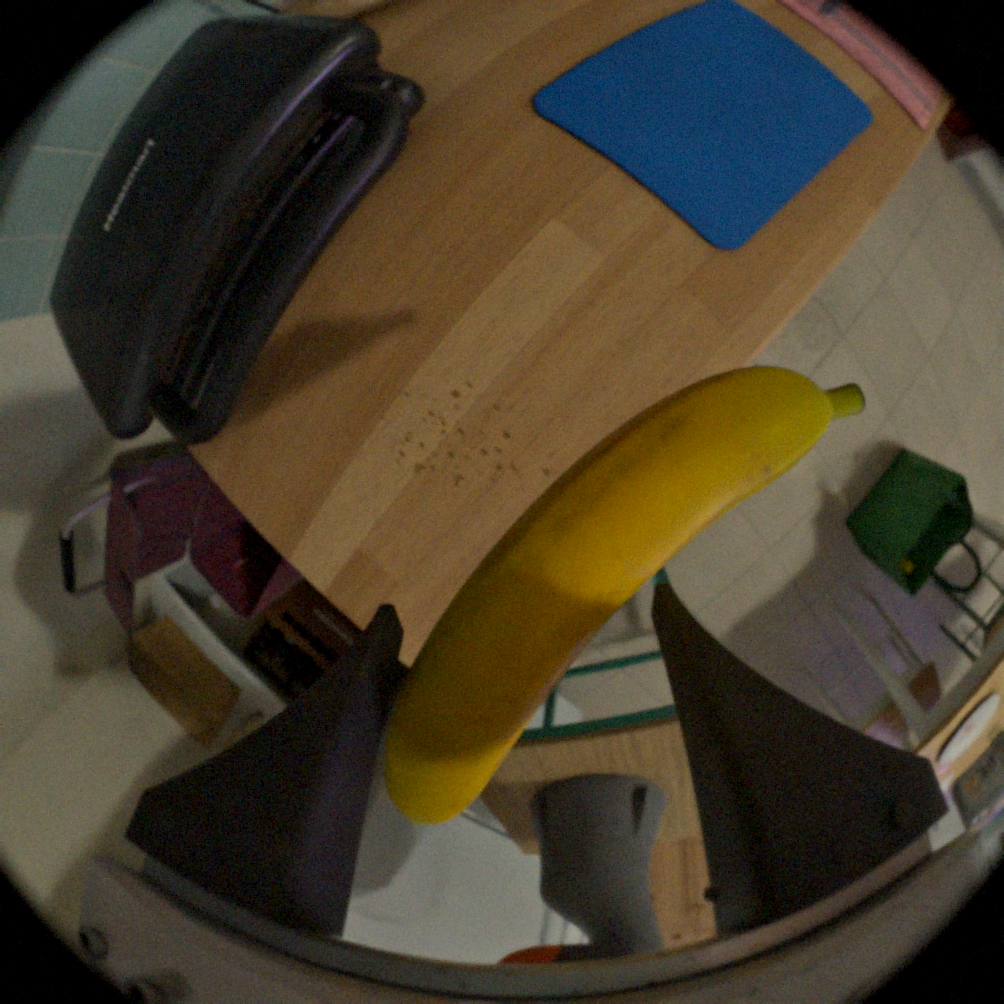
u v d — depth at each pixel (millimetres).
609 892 367
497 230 214
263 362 269
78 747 562
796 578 1143
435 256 225
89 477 461
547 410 247
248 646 1235
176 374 225
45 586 432
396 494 284
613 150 179
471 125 187
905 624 1090
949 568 964
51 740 489
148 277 137
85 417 385
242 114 100
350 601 325
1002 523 804
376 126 120
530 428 253
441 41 156
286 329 257
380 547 301
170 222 125
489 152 194
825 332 878
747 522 1122
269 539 322
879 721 769
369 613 325
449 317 238
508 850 764
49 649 491
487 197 207
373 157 129
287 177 168
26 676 405
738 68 123
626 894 361
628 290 213
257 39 77
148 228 127
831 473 1010
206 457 309
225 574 803
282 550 322
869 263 742
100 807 493
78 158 109
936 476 709
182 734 902
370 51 101
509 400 249
